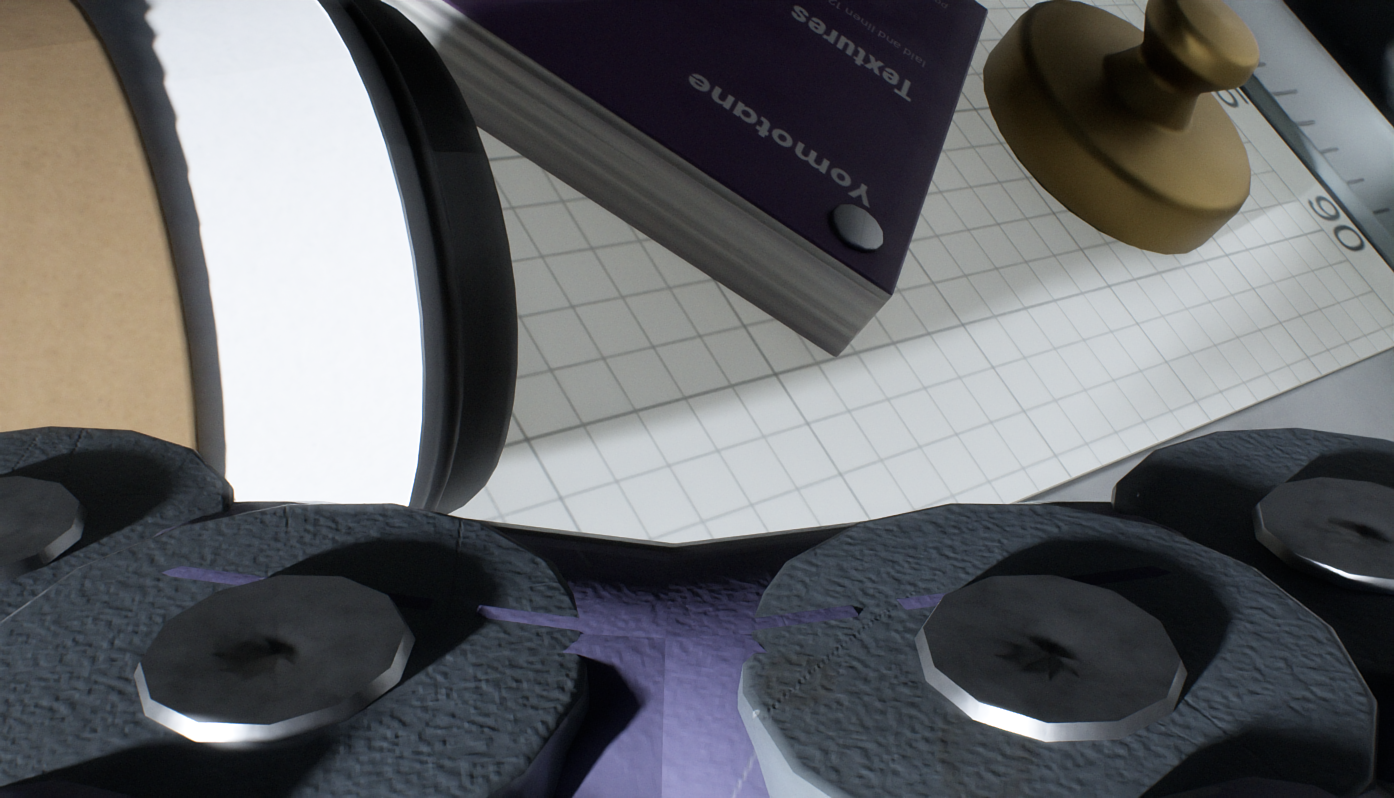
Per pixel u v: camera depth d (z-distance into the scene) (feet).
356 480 0.457
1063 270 0.993
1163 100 1.044
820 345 0.814
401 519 0.186
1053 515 0.188
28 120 0.394
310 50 0.445
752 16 0.871
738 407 0.760
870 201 0.819
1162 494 0.199
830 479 0.763
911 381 0.843
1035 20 1.069
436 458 0.467
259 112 0.426
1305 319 1.123
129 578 0.173
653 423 0.724
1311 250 1.198
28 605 0.168
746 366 0.782
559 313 0.736
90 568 0.175
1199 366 1.007
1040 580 0.172
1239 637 0.165
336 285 0.428
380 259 0.434
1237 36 1.025
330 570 0.175
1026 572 0.176
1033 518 0.187
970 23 1.002
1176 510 0.195
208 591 0.171
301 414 0.433
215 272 0.411
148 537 0.187
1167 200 1.016
